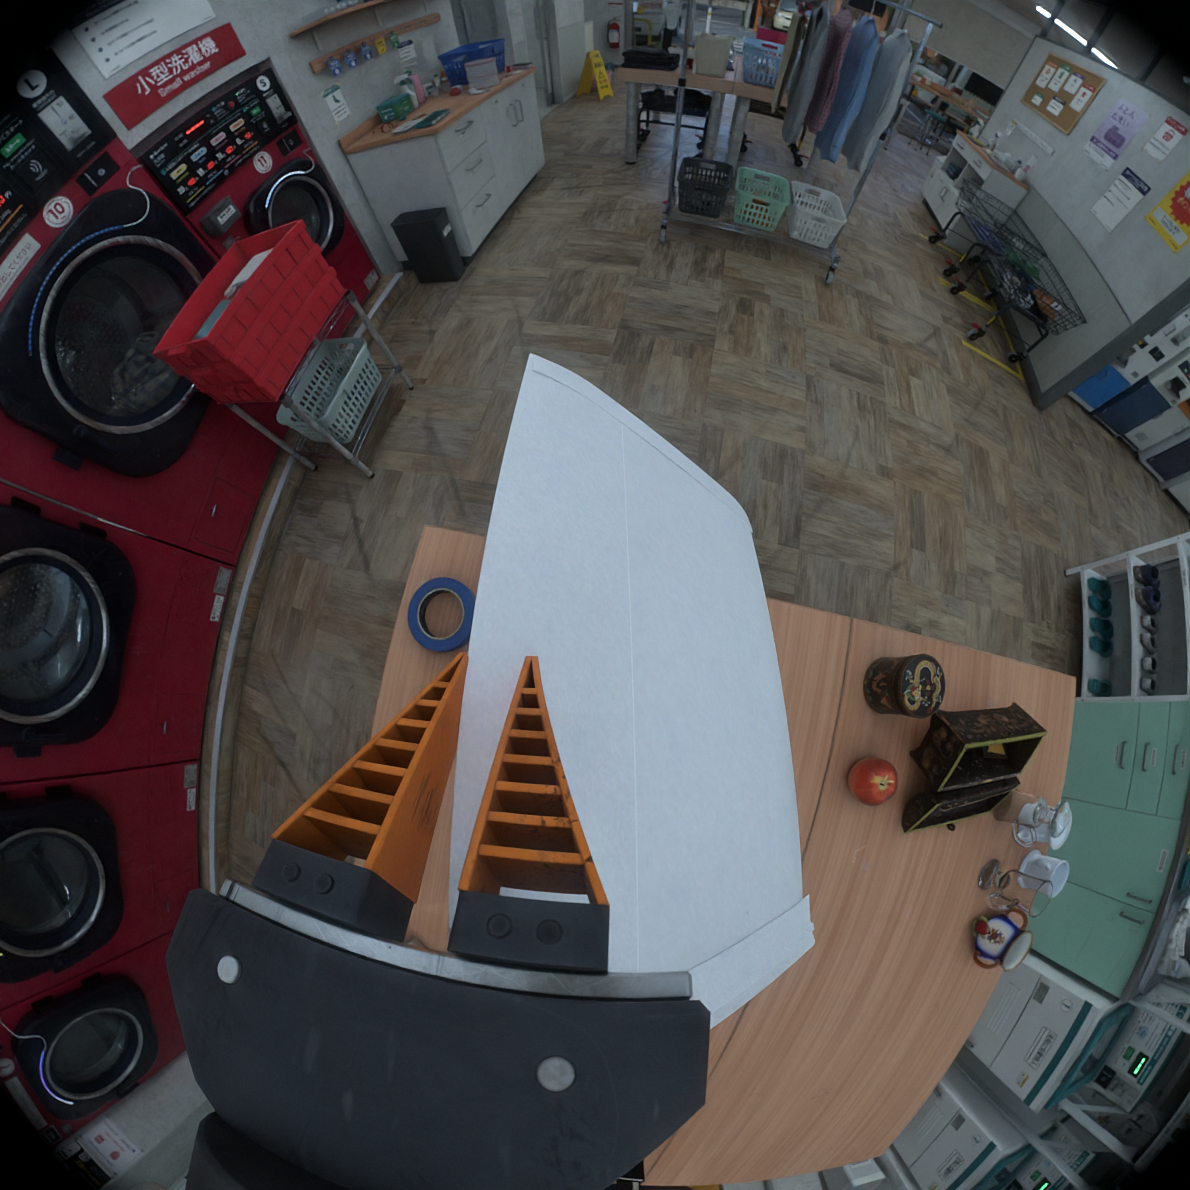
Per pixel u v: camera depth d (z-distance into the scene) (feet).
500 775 0.291
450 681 0.378
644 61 3.830
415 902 0.252
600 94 7.614
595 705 0.481
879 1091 1.298
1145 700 2.599
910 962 1.571
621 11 6.174
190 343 1.980
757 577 1.017
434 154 3.469
